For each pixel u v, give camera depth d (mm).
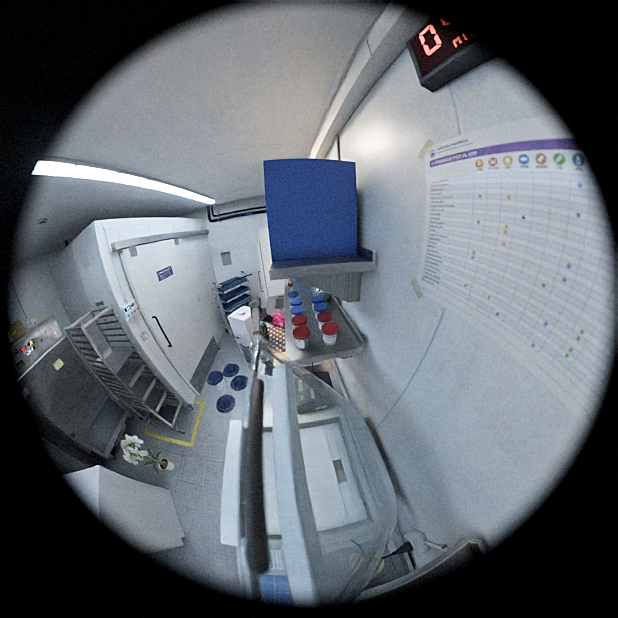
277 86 279
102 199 417
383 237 382
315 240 456
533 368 58
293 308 713
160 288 1253
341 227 450
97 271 532
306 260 446
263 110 431
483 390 127
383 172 300
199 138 501
